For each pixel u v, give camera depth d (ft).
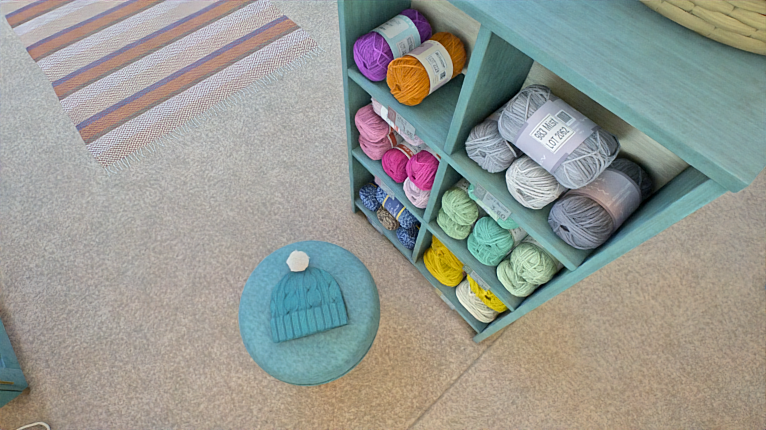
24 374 3.868
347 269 3.367
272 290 3.267
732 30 1.345
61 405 3.738
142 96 5.520
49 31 6.168
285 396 3.753
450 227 2.951
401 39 2.437
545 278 2.450
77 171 4.967
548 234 2.095
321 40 6.032
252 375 3.842
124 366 3.893
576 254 2.041
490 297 3.231
